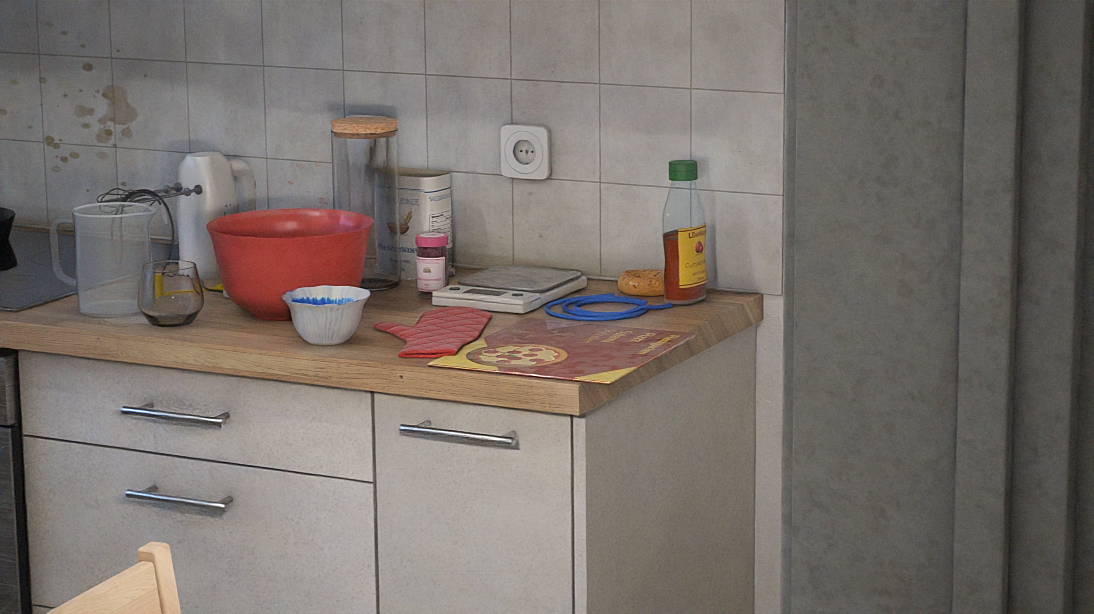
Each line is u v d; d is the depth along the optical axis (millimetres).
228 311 3633
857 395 1228
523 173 3847
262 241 3488
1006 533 1200
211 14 4061
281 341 3441
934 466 1217
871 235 1209
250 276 3520
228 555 3536
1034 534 1201
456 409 3318
